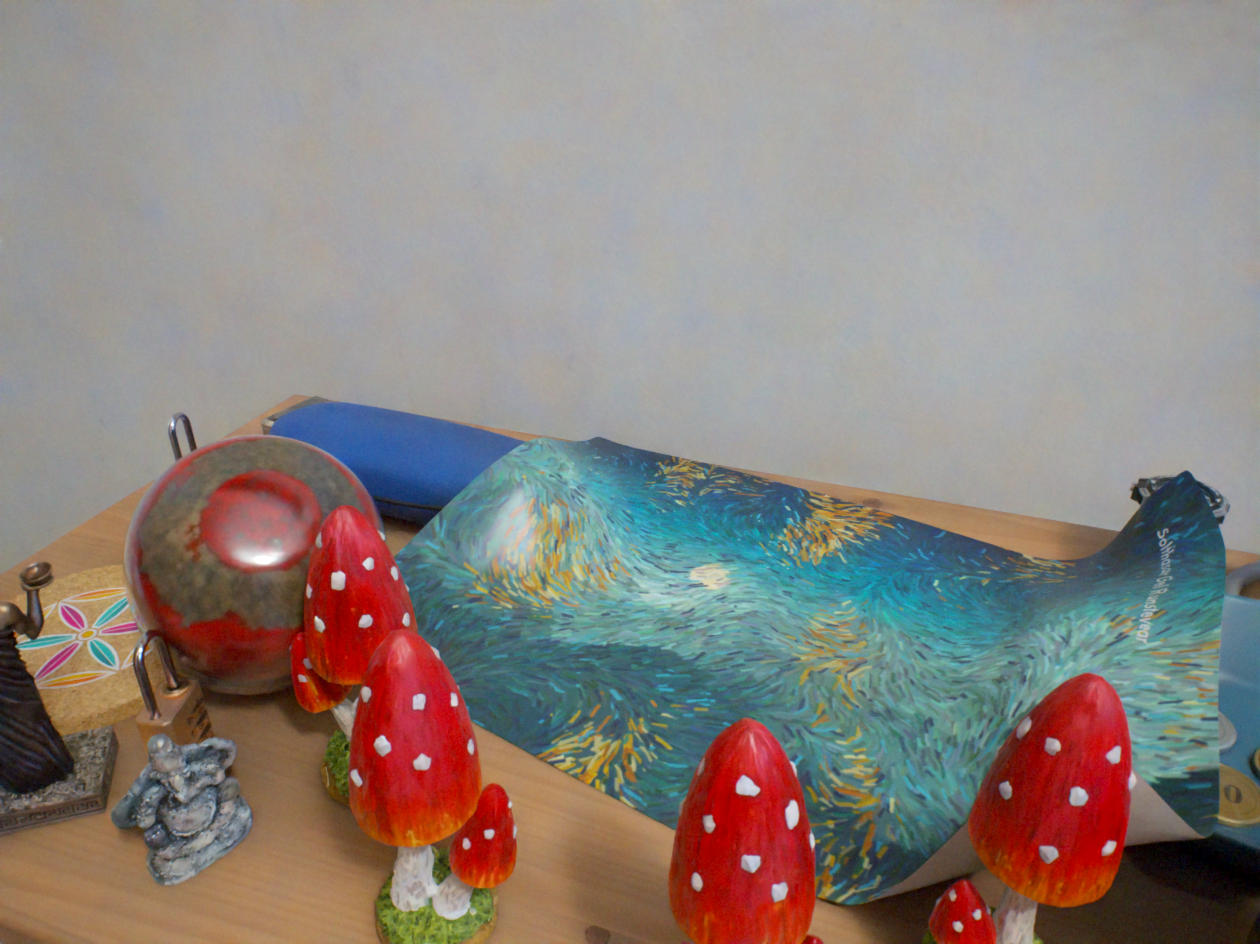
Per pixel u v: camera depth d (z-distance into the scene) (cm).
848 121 39.7
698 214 43.7
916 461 45.6
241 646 27.0
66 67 52.7
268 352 57.3
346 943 24.5
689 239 44.4
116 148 54.1
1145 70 35.2
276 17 46.8
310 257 52.9
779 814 17.5
